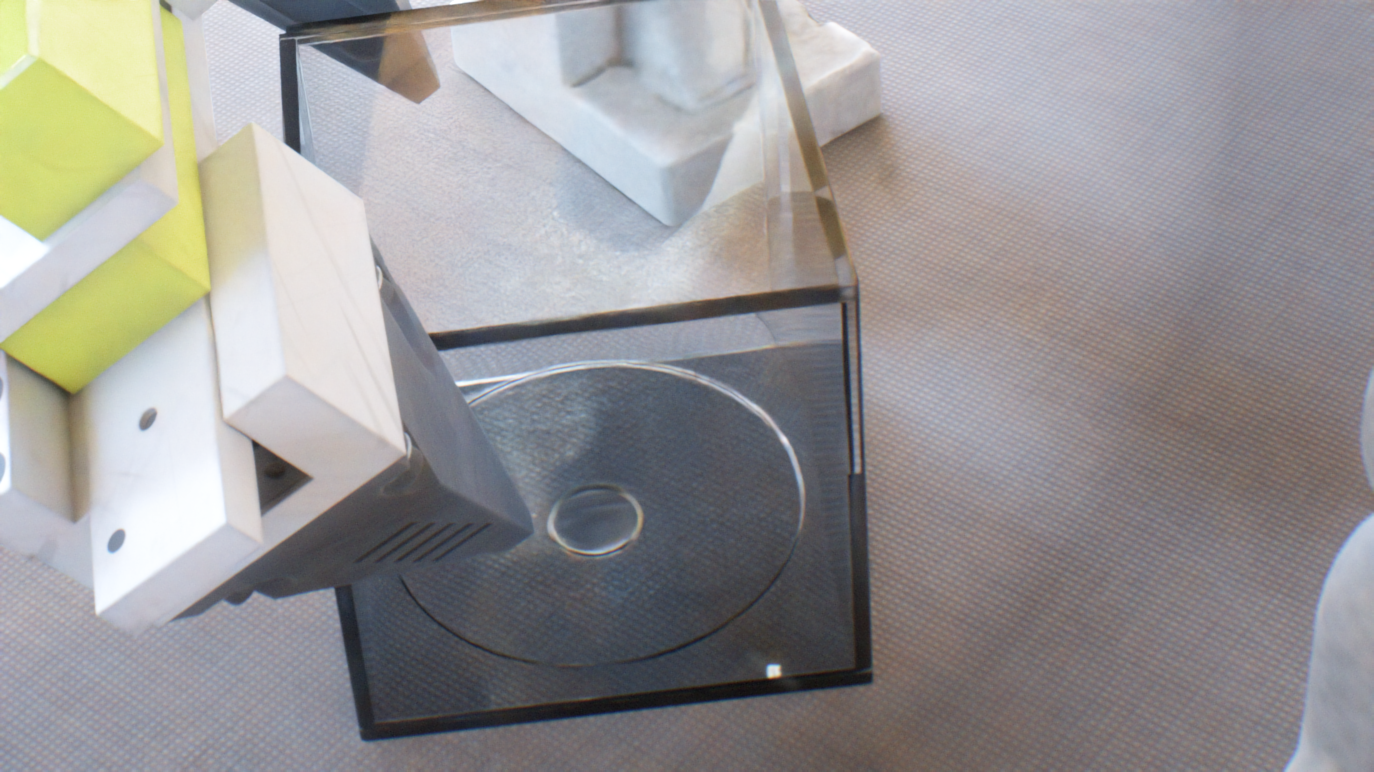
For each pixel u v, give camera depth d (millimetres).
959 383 484
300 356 330
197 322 341
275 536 342
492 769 430
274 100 576
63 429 348
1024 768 417
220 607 464
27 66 318
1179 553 447
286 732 441
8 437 338
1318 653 245
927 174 530
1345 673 241
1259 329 485
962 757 420
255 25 598
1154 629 435
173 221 345
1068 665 432
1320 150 521
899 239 516
